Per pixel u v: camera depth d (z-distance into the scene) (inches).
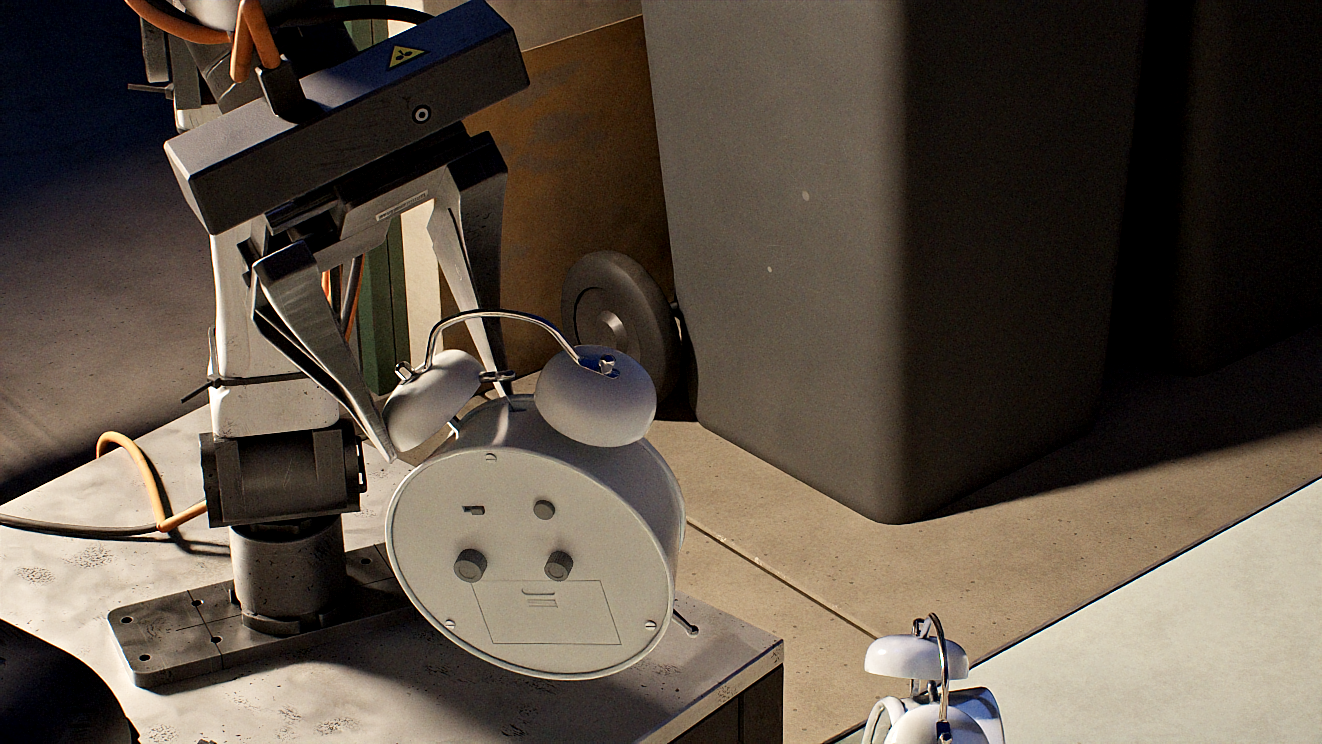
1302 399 123.28
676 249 117.90
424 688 55.17
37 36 167.55
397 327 124.05
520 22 118.48
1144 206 122.70
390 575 58.32
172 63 48.15
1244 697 52.98
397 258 122.50
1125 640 54.84
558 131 122.33
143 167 149.06
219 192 34.59
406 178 36.99
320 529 55.76
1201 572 57.07
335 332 38.24
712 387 119.77
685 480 117.67
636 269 119.11
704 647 56.35
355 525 60.94
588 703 54.61
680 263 118.02
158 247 139.77
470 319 40.30
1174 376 125.45
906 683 103.67
